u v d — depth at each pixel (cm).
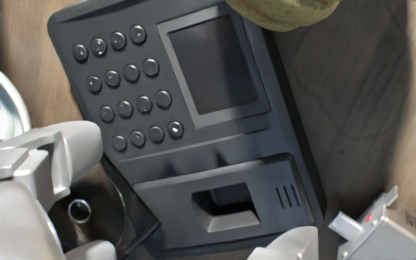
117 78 32.6
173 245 36.1
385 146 32.4
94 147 24.0
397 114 31.5
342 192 34.4
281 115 31.0
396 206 32.7
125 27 31.3
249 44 29.8
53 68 36.6
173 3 30.0
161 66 31.7
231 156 32.5
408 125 31.6
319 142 33.5
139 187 35.2
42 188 19.4
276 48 31.4
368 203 34.2
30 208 14.8
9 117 38.1
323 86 32.0
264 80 30.3
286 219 33.0
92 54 32.6
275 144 31.6
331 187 34.4
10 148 20.3
